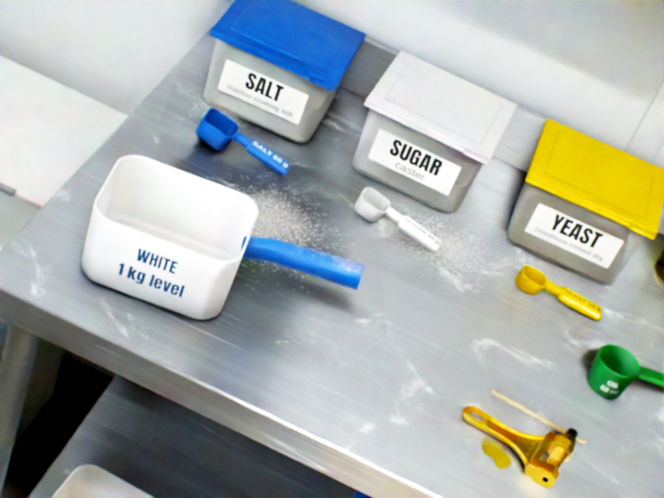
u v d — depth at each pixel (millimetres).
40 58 2189
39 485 2103
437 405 1560
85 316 1492
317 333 1589
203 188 1592
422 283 1724
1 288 1488
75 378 2545
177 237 1634
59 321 1486
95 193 1658
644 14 1846
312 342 1575
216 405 1480
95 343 1487
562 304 1783
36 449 2496
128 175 1594
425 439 1512
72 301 1504
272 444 1485
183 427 2283
